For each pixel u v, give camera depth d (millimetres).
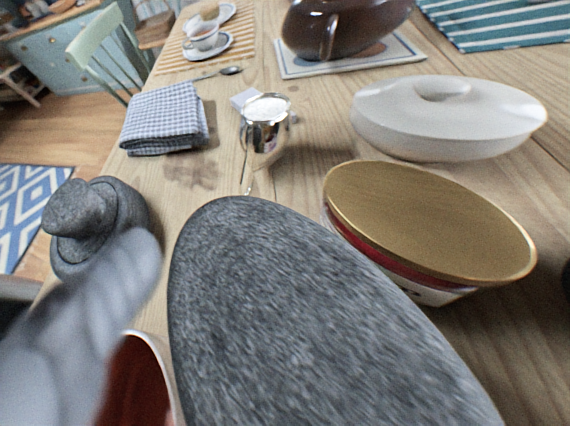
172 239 297
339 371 118
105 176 330
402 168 186
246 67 488
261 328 133
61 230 237
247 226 164
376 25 328
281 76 417
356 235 176
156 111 406
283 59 444
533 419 170
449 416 106
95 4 1547
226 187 313
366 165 194
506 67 305
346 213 178
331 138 310
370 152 284
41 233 1329
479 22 356
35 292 766
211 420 123
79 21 1739
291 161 306
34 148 2091
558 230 212
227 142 365
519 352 184
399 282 182
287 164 305
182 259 166
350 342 121
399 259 160
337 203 183
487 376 181
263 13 629
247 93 401
